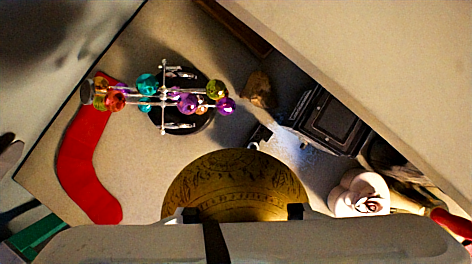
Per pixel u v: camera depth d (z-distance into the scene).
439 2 0.121
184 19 0.577
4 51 0.345
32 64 0.411
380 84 0.122
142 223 0.591
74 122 0.572
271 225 0.176
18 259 0.561
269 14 0.118
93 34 0.503
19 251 0.573
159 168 0.588
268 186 0.245
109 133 0.580
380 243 0.151
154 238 0.166
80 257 0.148
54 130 0.575
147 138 0.584
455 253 0.123
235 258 0.121
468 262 0.118
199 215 0.238
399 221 0.171
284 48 0.129
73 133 0.571
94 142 0.574
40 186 0.579
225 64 0.584
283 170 0.263
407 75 0.122
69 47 0.466
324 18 0.119
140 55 0.576
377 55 0.121
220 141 0.590
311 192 0.602
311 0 0.119
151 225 0.182
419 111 0.123
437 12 0.121
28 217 0.830
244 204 0.236
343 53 0.120
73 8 0.407
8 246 0.561
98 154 0.581
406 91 0.122
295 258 0.148
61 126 0.576
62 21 0.406
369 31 0.120
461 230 0.441
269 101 0.560
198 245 0.159
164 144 0.586
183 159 0.589
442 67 0.122
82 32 0.469
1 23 0.311
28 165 0.576
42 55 0.418
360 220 0.176
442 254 0.122
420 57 0.122
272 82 0.589
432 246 0.137
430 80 0.122
